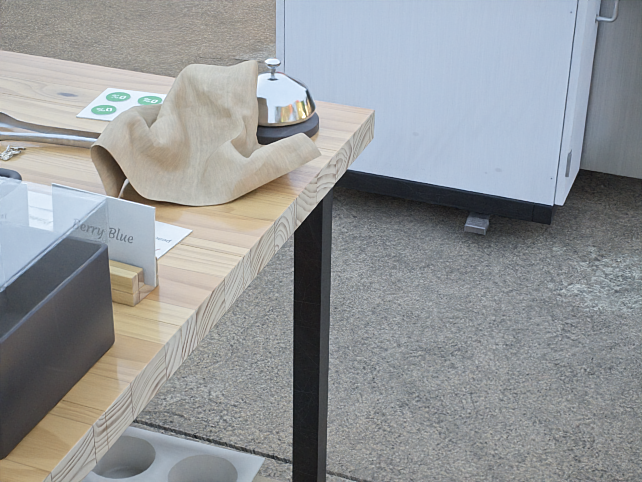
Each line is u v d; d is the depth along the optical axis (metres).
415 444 1.927
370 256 2.455
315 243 1.186
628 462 1.895
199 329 0.856
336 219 2.594
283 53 2.495
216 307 0.878
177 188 1.000
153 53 3.471
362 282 2.365
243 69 1.047
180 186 1.004
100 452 0.744
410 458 1.896
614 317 2.267
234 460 1.349
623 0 2.400
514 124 2.381
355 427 1.963
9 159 1.054
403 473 1.864
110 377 0.771
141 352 0.797
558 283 2.373
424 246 2.496
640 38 2.421
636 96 2.478
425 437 1.943
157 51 3.486
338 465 1.878
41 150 1.071
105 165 0.969
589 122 2.539
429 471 1.869
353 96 2.481
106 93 1.187
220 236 0.938
